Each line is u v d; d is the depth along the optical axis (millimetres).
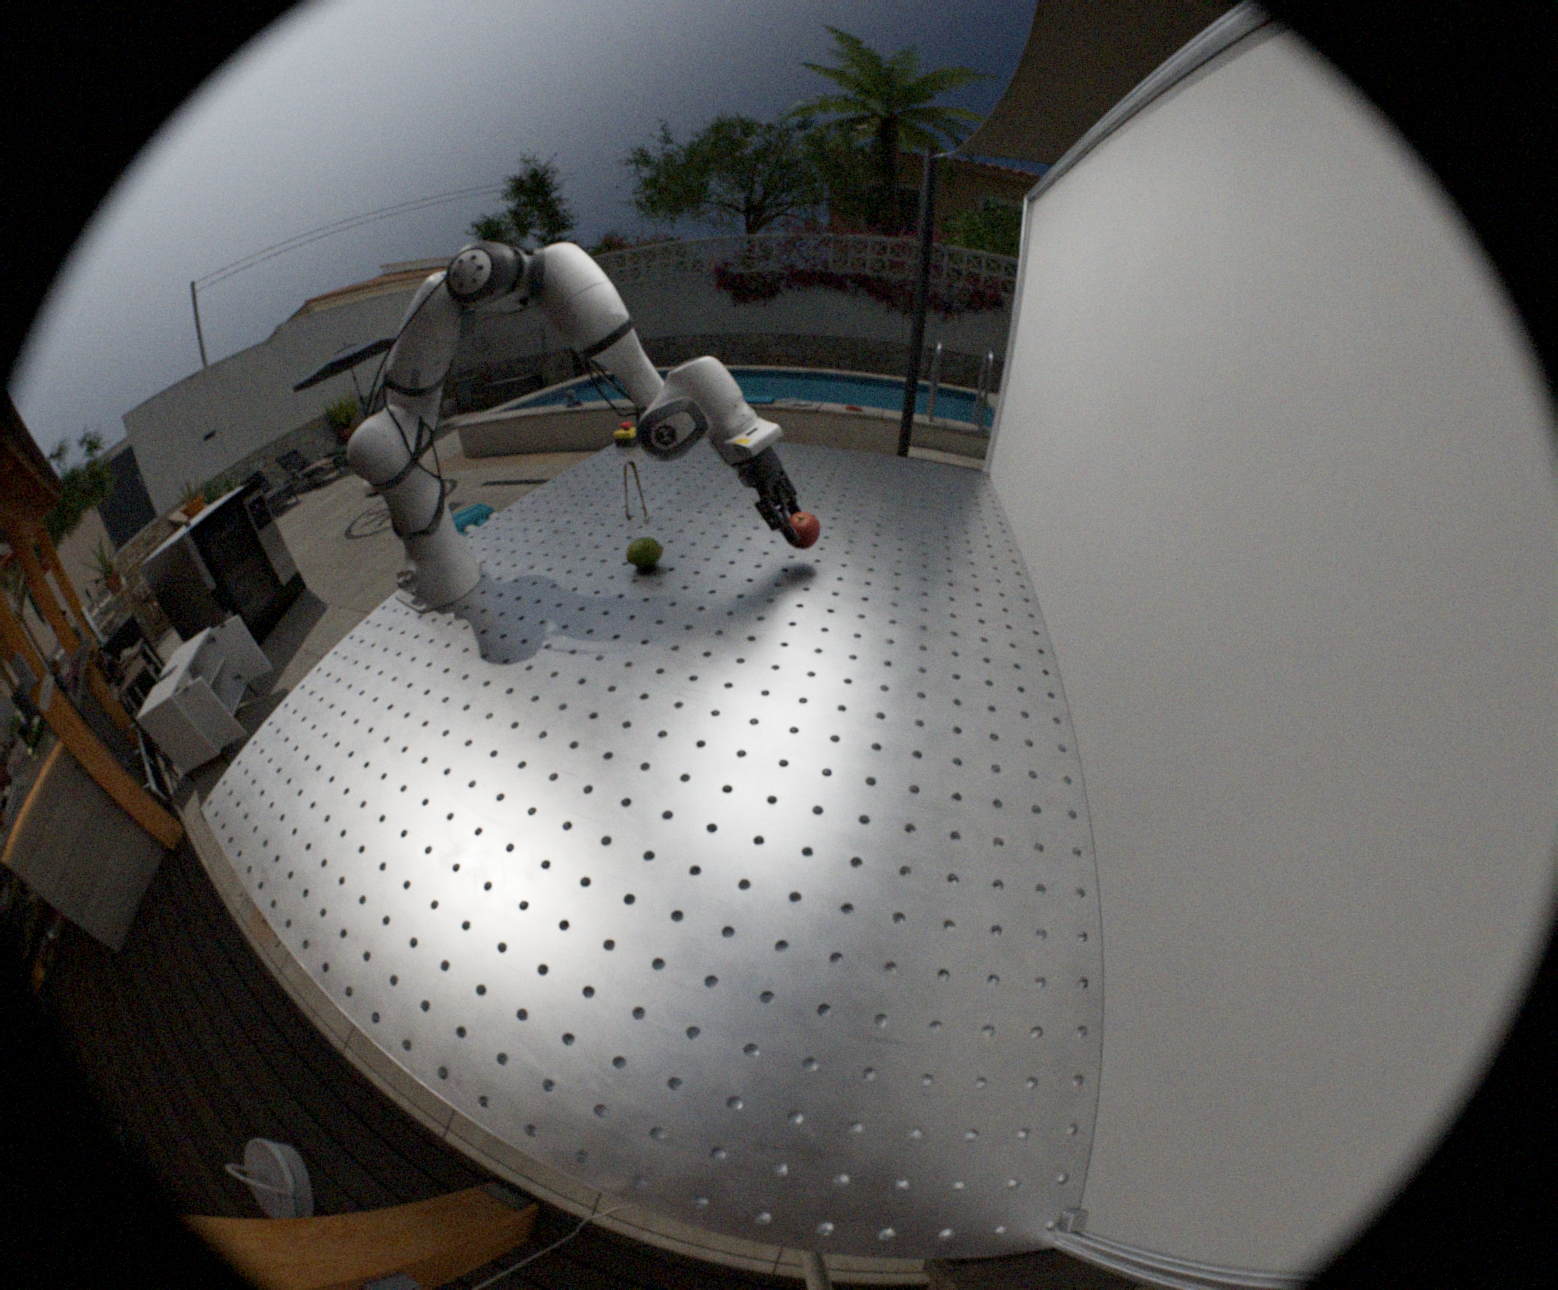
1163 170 193
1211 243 184
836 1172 206
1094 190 375
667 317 6446
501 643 656
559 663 624
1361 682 120
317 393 6068
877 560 848
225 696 1439
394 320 7264
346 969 269
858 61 3405
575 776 486
